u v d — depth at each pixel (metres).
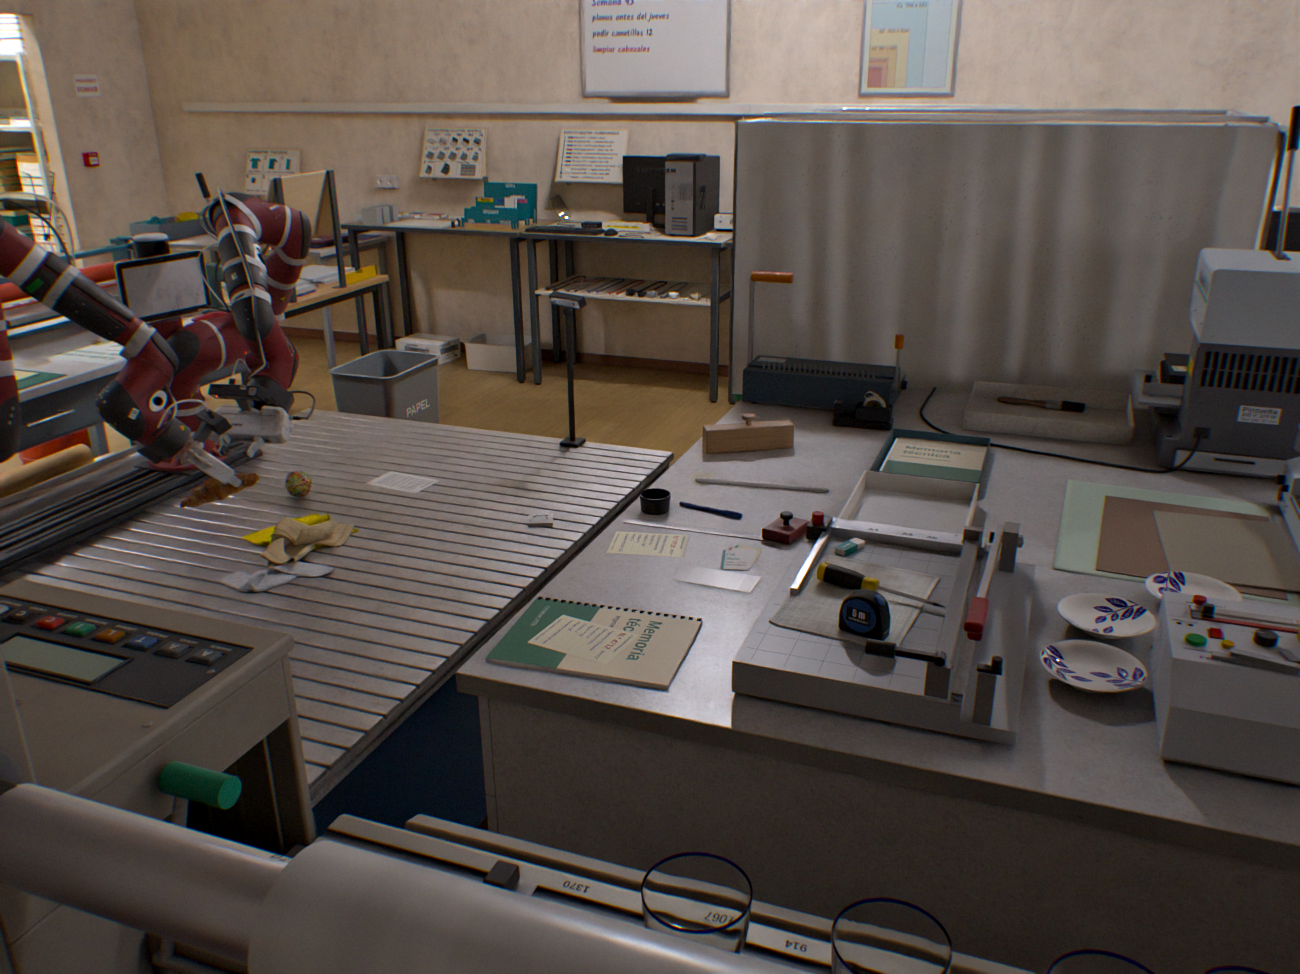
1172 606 1.565
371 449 3.190
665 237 5.927
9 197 7.554
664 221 6.428
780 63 5.880
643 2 6.016
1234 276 2.272
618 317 6.753
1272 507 2.250
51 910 0.845
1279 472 2.375
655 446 5.404
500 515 2.709
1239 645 1.458
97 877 0.670
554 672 1.656
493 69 6.478
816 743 1.477
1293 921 1.324
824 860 1.547
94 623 1.103
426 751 2.607
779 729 1.508
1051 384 3.044
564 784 1.674
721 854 1.611
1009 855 1.435
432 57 6.591
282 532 2.518
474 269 6.998
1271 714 1.361
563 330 6.922
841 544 1.917
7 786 0.758
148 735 0.917
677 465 2.516
